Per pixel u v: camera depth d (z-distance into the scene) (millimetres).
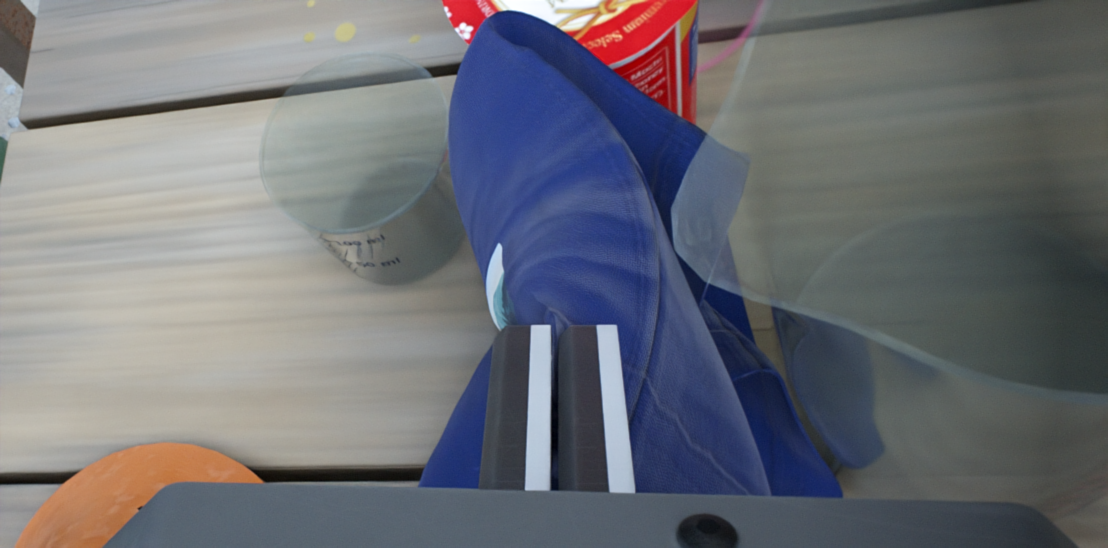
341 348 404
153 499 134
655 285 213
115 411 426
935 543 112
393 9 448
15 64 1261
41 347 448
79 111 484
